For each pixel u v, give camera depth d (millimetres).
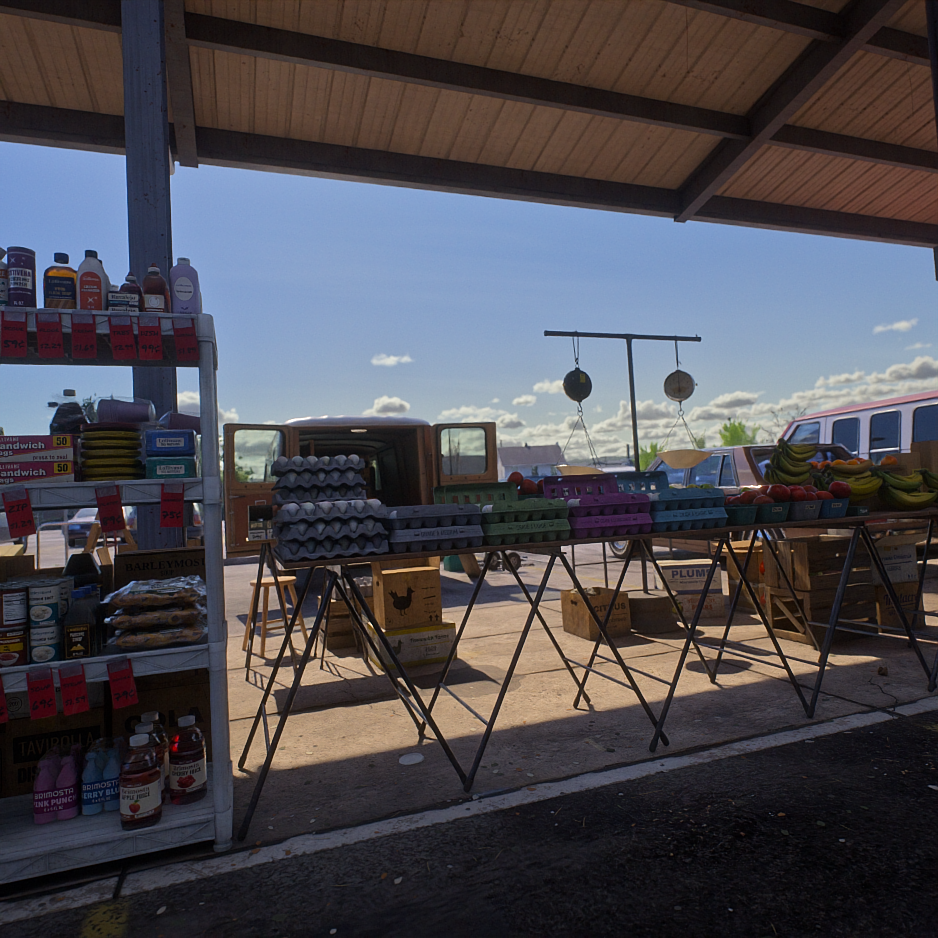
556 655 3641
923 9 5461
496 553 8264
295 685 1830
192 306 1823
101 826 1711
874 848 1564
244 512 6188
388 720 2696
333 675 3472
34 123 5275
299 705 2970
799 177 7469
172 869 1643
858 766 2017
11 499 1602
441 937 1329
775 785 1920
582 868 1548
